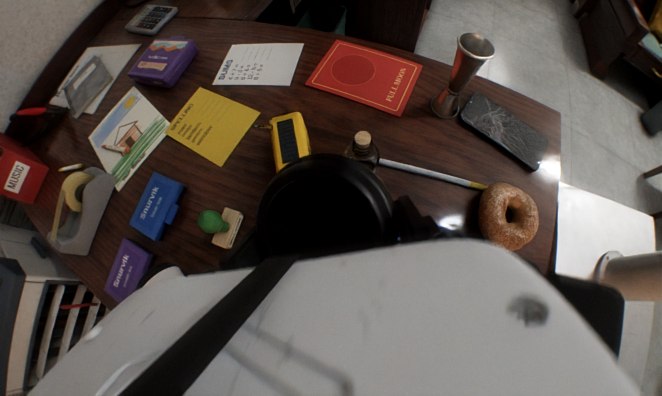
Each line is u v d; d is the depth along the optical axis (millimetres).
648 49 775
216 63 403
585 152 1043
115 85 429
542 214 281
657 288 227
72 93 432
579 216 396
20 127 422
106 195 338
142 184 347
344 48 380
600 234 380
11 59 335
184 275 302
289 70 376
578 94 1146
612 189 970
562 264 377
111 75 440
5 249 336
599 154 1031
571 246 383
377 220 87
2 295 284
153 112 385
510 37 1300
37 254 421
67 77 478
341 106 349
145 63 390
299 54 385
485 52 234
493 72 1223
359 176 92
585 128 1081
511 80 1201
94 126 402
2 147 279
